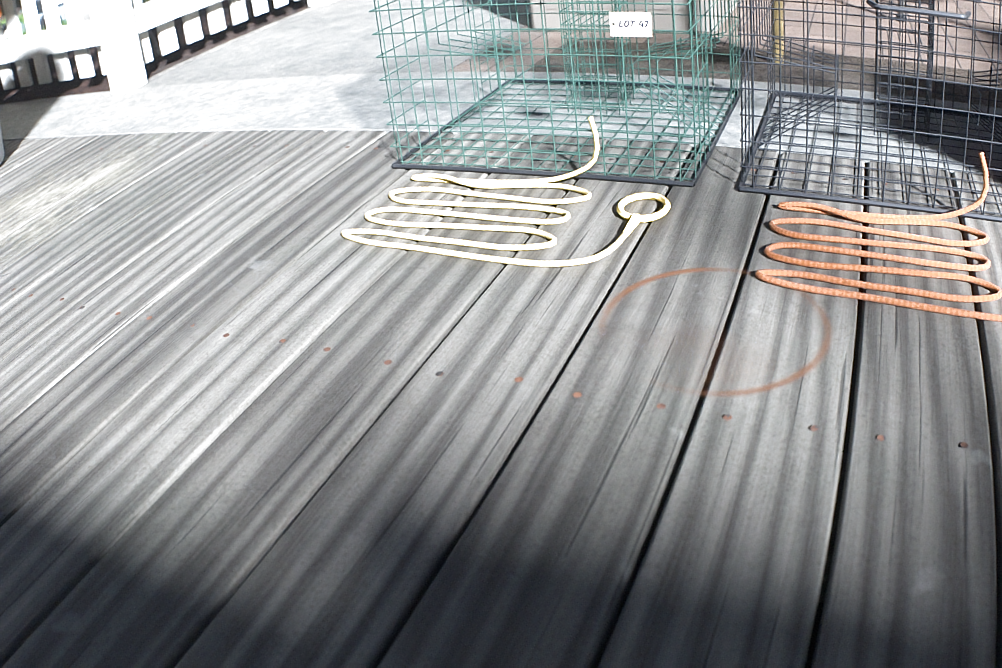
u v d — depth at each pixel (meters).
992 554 0.550
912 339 0.812
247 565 0.649
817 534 0.608
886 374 0.769
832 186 1.147
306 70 2.143
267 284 1.089
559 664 0.538
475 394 0.823
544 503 0.680
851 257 0.976
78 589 0.624
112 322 1.037
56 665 0.549
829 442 0.698
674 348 0.852
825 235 1.013
